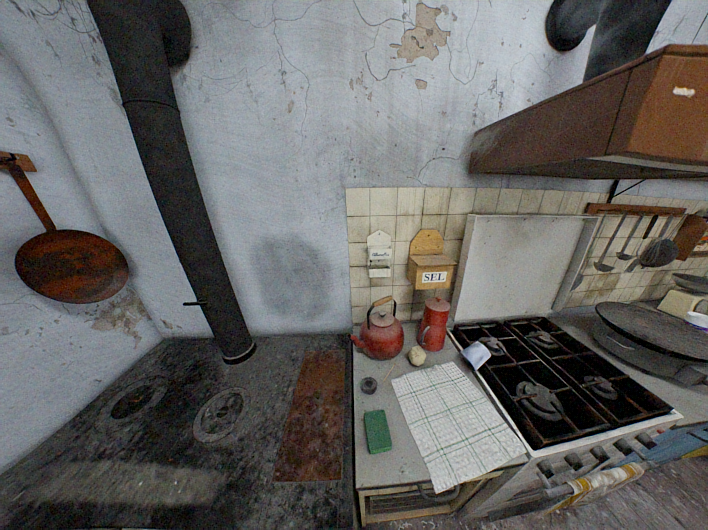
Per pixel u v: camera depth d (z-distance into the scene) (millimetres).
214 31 445
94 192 587
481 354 630
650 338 590
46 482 365
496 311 852
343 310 880
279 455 457
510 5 454
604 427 425
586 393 519
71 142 515
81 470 388
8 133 413
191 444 471
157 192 463
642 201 727
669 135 230
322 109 552
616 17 341
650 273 914
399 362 707
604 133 262
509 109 574
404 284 833
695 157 245
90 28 411
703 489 753
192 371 699
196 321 857
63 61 432
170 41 420
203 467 426
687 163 262
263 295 819
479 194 685
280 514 357
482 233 698
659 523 674
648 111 216
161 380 654
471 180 666
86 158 540
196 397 601
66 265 516
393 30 476
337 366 723
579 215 678
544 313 895
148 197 615
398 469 413
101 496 351
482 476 481
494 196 691
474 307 834
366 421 491
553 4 443
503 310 853
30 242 432
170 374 681
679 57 191
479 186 676
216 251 609
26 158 433
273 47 476
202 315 844
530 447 433
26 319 440
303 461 446
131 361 729
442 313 679
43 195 476
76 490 356
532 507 671
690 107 214
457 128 594
